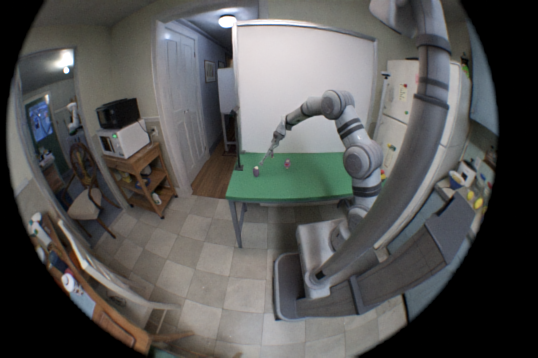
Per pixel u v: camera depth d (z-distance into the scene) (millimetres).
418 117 84
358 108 987
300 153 1172
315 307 249
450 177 278
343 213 1298
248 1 826
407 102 634
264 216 1408
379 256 674
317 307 238
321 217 1311
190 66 1777
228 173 2150
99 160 982
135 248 836
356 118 363
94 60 788
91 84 826
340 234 358
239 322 403
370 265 256
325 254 363
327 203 1468
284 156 1140
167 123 1270
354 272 259
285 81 973
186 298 539
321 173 903
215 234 1188
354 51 819
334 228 460
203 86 2259
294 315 350
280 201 754
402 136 702
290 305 423
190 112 1884
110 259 582
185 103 1736
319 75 930
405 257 83
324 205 1463
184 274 746
